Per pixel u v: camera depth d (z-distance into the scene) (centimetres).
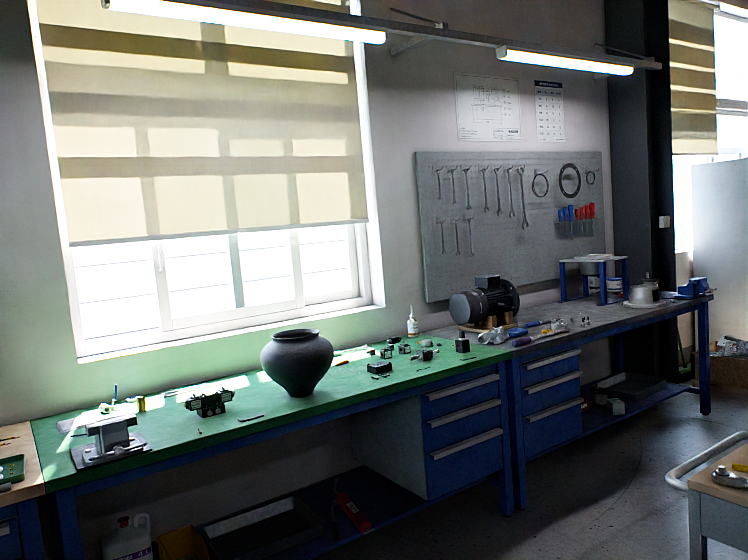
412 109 332.9
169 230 262.9
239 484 281.7
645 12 434.5
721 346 472.5
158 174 259.2
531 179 389.0
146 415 222.2
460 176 352.6
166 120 260.4
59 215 244.9
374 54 316.7
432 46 339.5
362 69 316.4
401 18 326.1
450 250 350.2
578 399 307.6
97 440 179.4
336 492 280.7
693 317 522.4
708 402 393.1
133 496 253.9
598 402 375.7
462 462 264.9
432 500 271.8
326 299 325.3
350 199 317.0
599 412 367.9
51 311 233.2
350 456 317.8
